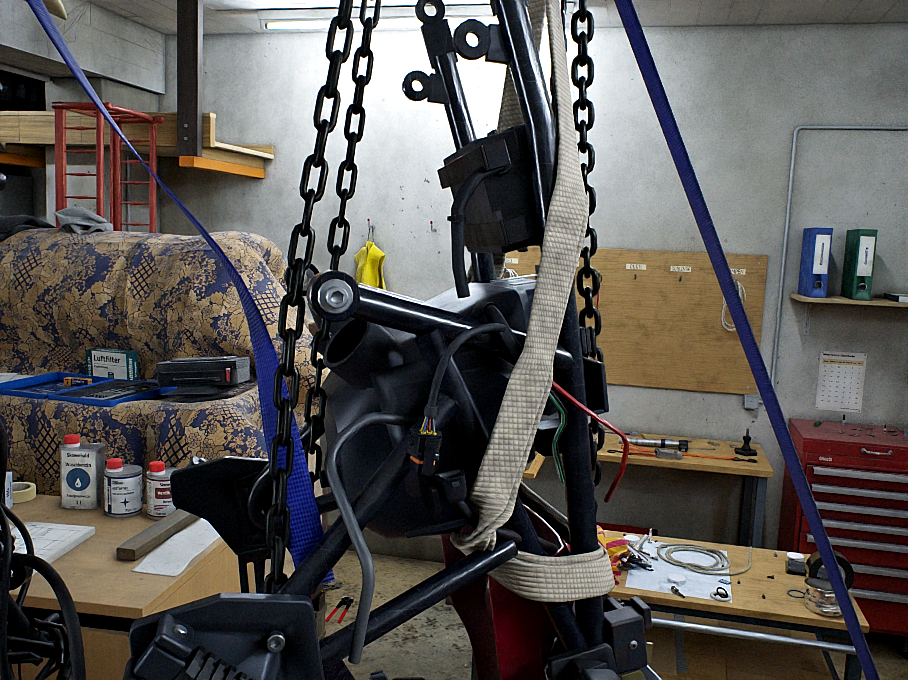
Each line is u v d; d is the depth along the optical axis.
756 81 4.082
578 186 0.663
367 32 0.730
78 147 4.418
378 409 0.672
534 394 0.634
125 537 2.086
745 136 4.122
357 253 4.633
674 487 4.399
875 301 3.778
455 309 0.718
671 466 3.860
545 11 0.760
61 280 3.058
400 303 0.613
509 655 0.724
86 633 1.732
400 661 3.642
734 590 2.462
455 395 0.635
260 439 2.507
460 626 3.992
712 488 4.353
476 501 0.635
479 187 0.703
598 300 4.324
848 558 3.782
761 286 4.171
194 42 3.951
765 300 4.187
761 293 4.175
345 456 0.687
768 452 4.267
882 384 4.104
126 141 0.644
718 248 0.587
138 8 4.218
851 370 4.130
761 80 4.076
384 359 0.669
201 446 2.460
